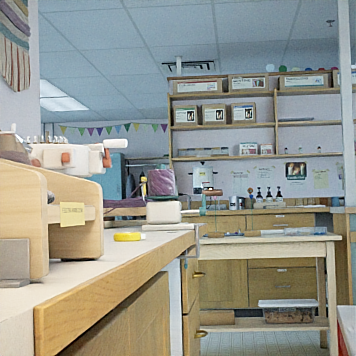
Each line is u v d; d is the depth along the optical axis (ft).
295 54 22.054
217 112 20.795
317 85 20.569
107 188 35.080
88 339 2.447
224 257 13.699
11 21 8.019
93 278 1.901
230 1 16.189
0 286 1.721
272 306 13.978
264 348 15.285
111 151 36.463
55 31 18.367
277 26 18.563
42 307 1.367
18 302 1.436
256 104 21.350
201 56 21.917
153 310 4.176
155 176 6.197
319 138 21.161
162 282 4.714
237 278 19.242
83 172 5.079
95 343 2.489
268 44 20.583
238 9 16.861
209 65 23.189
